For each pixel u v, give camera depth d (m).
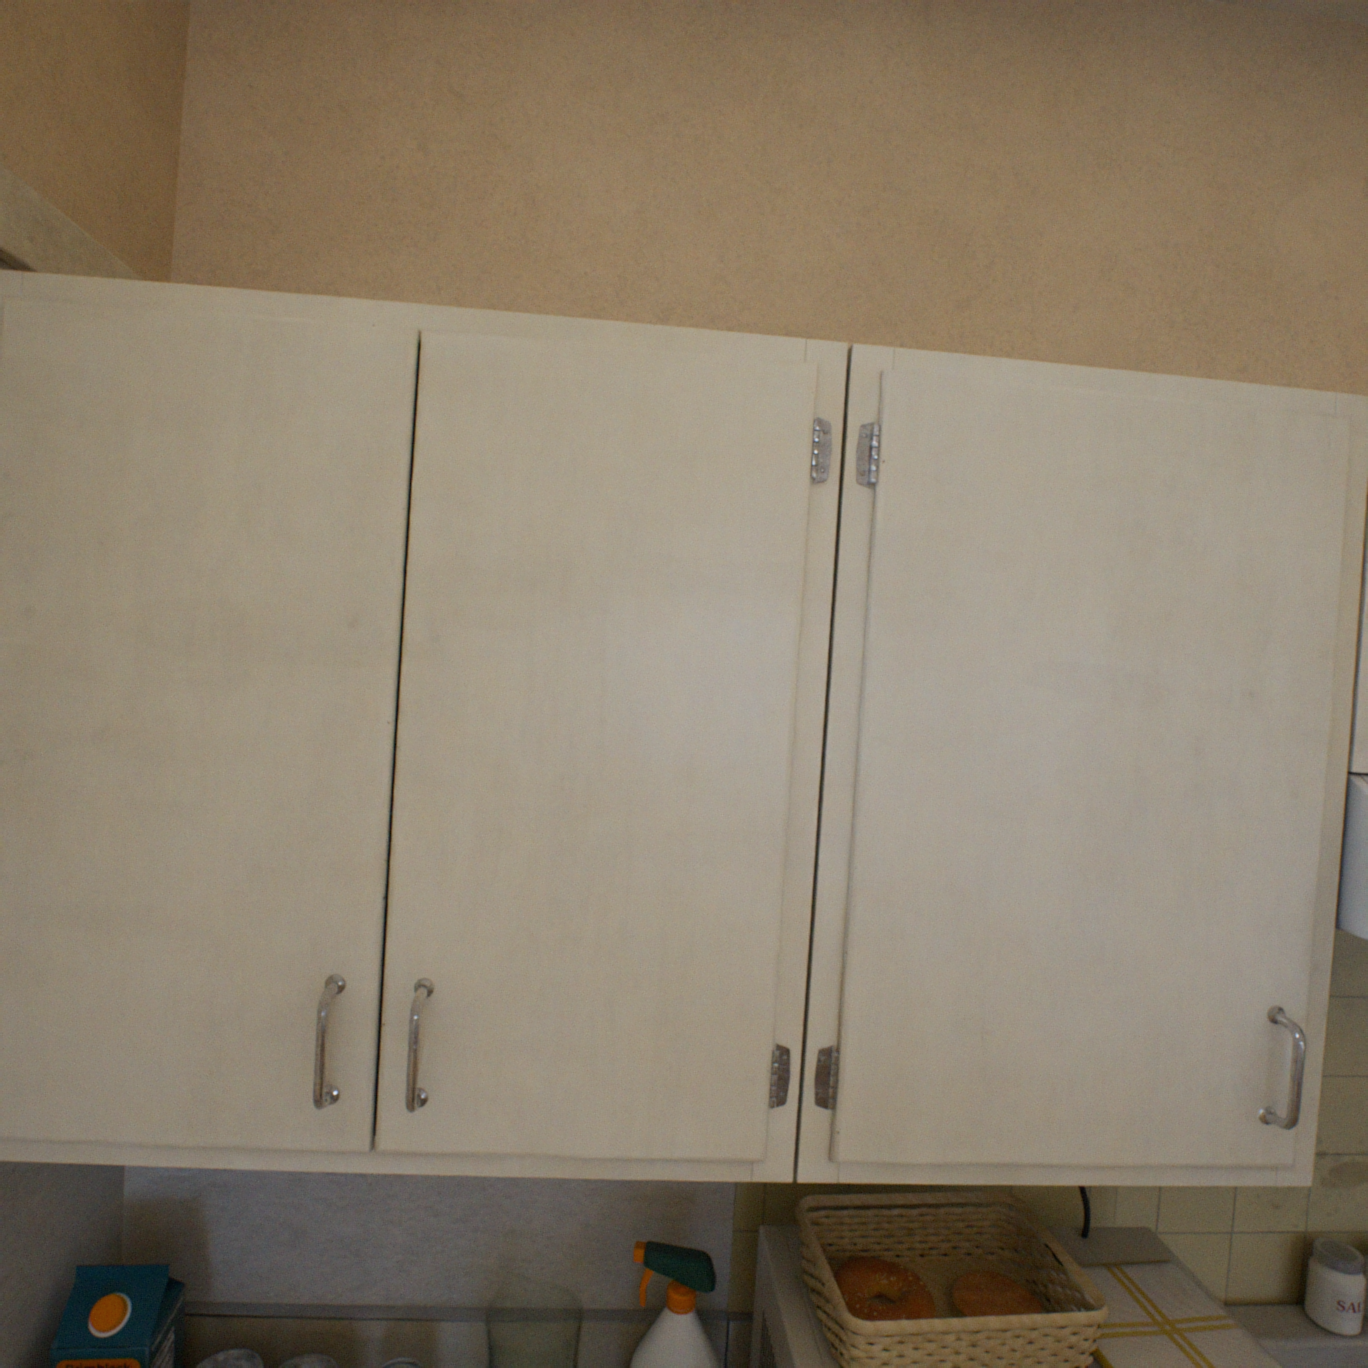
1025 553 0.771
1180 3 1.104
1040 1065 0.781
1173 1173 0.806
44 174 0.789
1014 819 0.775
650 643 0.748
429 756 0.736
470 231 1.044
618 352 0.741
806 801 0.773
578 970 0.749
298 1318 1.036
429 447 0.731
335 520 0.727
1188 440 0.780
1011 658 0.772
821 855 0.775
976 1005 0.776
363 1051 0.737
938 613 0.766
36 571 0.710
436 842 0.738
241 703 0.724
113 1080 0.722
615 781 0.748
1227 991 0.793
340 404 0.725
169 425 0.715
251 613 0.723
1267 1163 0.800
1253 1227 1.138
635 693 0.748
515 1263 1.073
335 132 1.030
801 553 0.756
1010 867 0.776
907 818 0.768
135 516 0.715
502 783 0.741
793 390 0.753
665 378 0.744
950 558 0.766
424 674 0.735
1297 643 0.792
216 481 0.719
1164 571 0.781
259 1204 1.048
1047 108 1.094
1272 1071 0.798
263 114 1.023
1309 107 1.120
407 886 0.737
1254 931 0.794
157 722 0.719
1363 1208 1.149
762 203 1.069
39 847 0.714
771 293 1.072
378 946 0.738
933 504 0.764
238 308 0.729
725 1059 0.760
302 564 0.725
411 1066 0.706
